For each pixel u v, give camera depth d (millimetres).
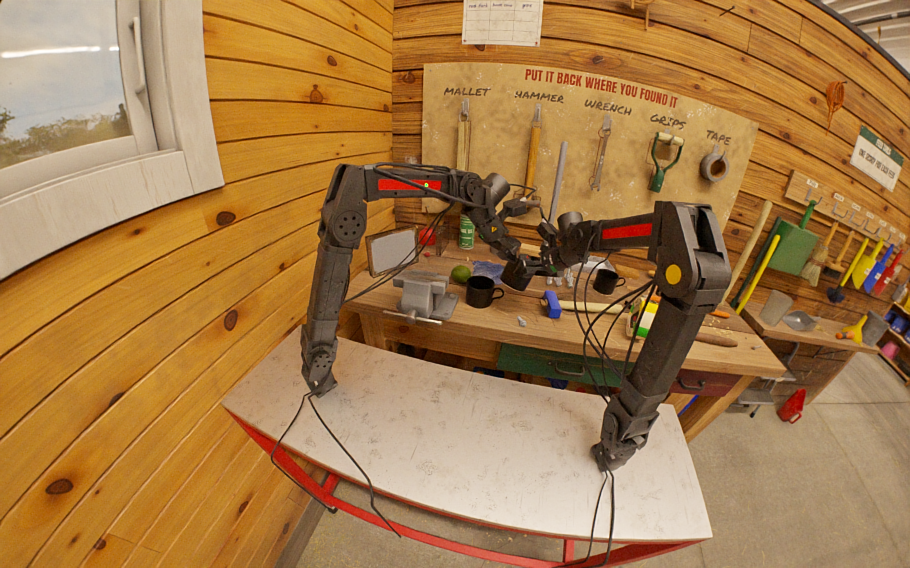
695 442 1169
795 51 421
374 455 405
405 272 707
